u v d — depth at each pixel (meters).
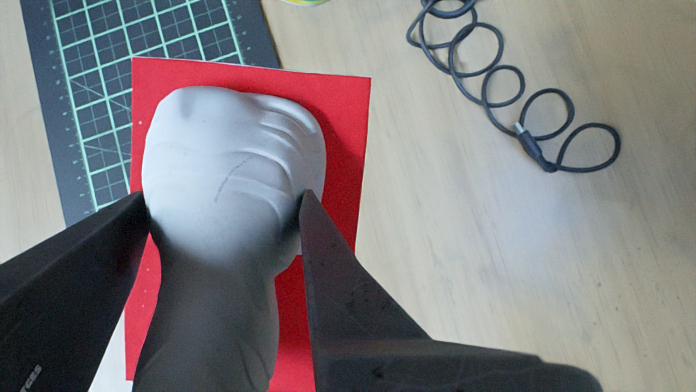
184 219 0.110
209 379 0.102
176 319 0.109
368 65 0.363
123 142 0.366
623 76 0.345
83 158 0.366
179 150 0.113
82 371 0.103
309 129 0.129
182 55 0.373
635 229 0.327
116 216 0.111
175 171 0.112
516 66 0.353
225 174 0.111
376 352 0.053
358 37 0.367
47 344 0.093
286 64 0.369
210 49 0.372
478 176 0.342
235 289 0.115
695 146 0.333
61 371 0.097
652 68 0.344
